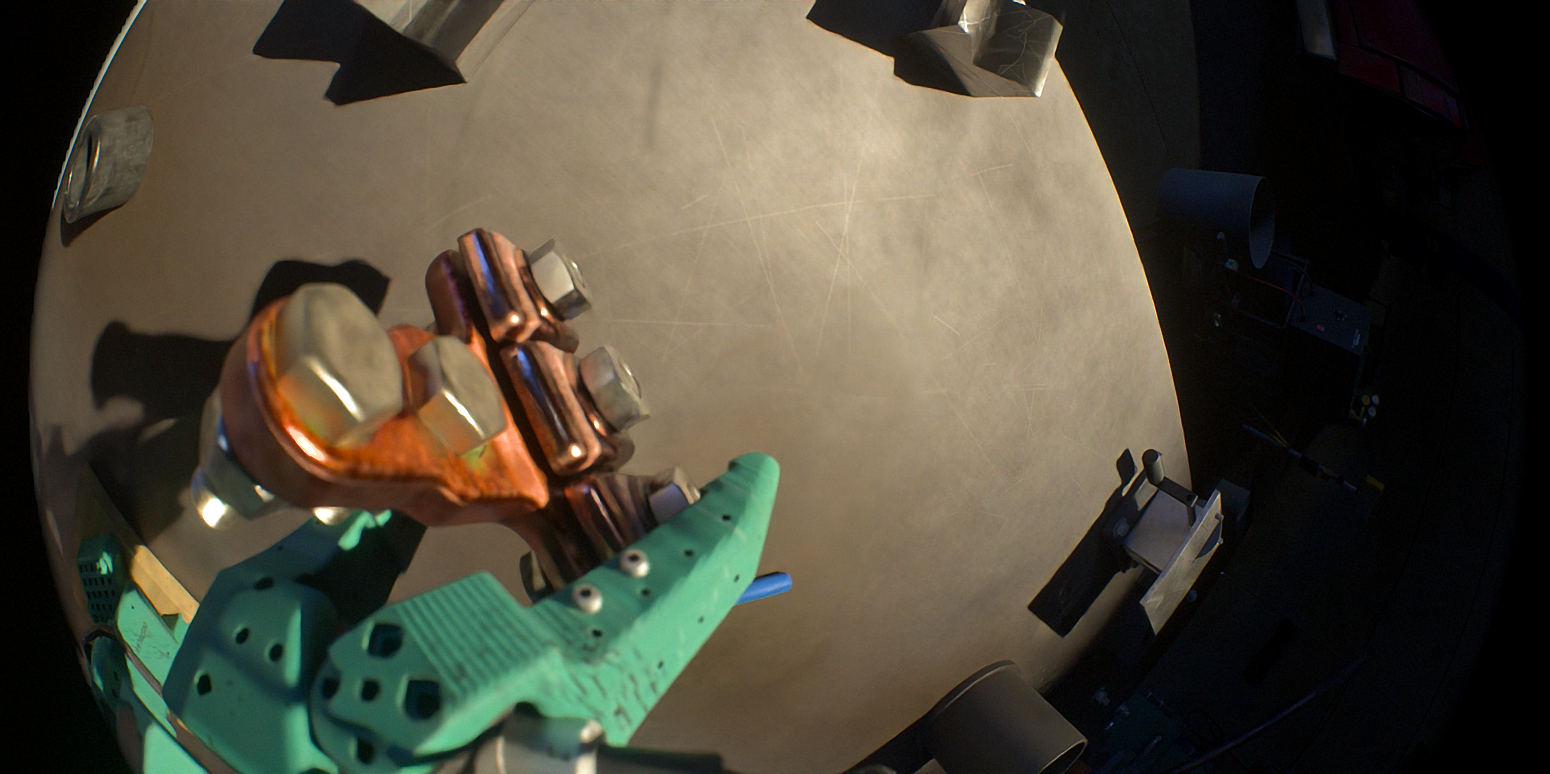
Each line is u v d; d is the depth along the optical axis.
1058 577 0.426
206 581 0.144
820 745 0.368
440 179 0.153
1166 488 0.396
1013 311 0.283
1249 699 3.596
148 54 0.058
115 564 0.090
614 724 0.068
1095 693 0.535
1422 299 3.474
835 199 0.217
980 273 0.263
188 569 0.137
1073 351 0.319
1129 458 0.409
